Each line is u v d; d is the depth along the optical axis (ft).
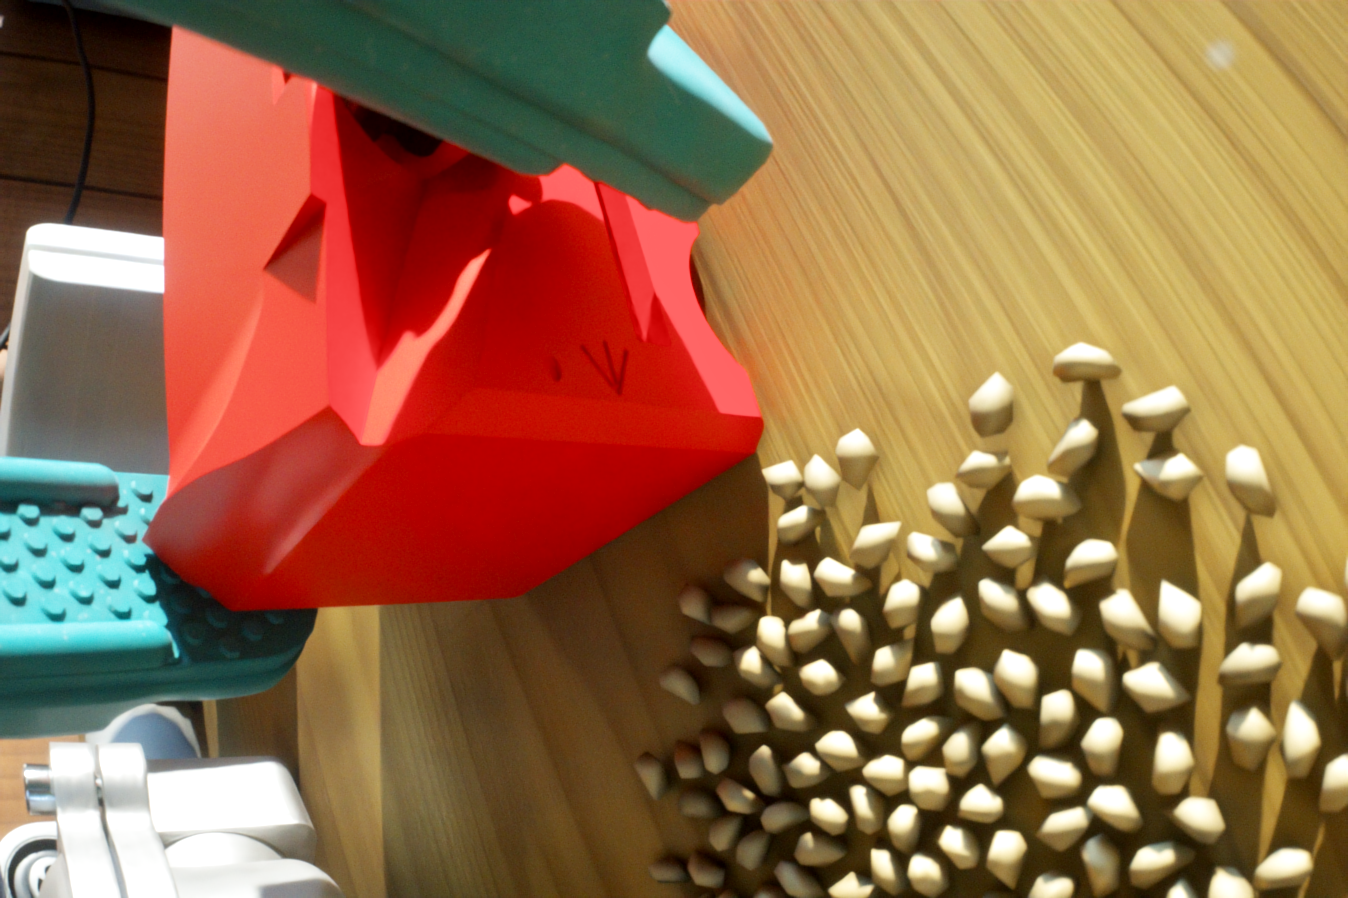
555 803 0.422
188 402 0.336
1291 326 0.214
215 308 0.316
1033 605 0.254
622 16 0.194
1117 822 0.227
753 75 0.354
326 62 0.166
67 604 0.291
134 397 0.602
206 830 0.547
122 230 2.128
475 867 0.470
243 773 0.610
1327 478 0.206
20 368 0.549
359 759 0.571
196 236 0.345
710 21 0.372
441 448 0.264
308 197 0.257
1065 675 0.256
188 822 0.544
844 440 0.304
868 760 0.295
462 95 0.191
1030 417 0.269
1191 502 0.233
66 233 0.605
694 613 0.348
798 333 0.333
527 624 0.442
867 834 0.300
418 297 0.282
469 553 0.361
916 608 0.283
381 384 0.265
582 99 0.207
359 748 0.571
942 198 0.293
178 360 0.351
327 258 0.257
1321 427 0.208
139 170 2.256
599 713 0.401
